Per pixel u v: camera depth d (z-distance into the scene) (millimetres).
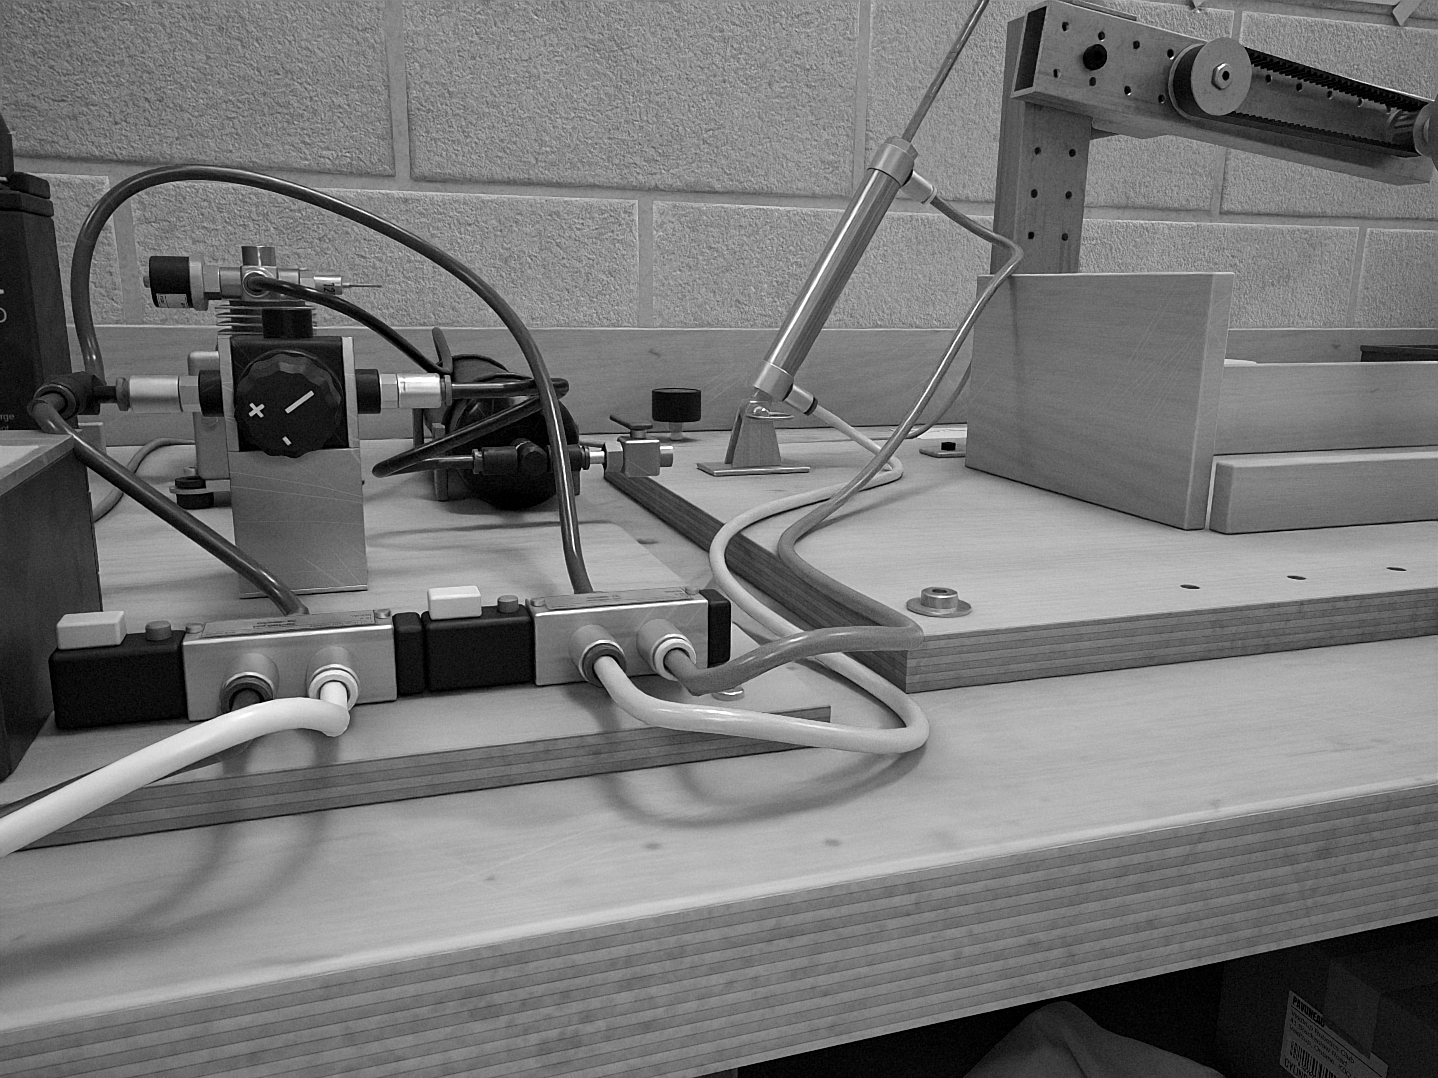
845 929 246
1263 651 397
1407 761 308
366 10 848
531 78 896
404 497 596
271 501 397
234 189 845
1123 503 546
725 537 467
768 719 262
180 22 811
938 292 1054
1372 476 520
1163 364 514
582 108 914
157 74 814
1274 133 711
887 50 987
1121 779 293
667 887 237
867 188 637
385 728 287
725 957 237
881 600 387
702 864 246
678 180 952
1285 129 693
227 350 382
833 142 989
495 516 551
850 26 972
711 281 981
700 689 280
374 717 295
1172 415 511
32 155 801
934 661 352
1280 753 311
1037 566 438
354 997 212
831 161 992
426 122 878
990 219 1056
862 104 992
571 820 265
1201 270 1146
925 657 351
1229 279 485
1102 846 265
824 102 979
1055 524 518
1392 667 385
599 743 288
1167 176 1108
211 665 287
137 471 662
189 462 698
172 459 708
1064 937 267
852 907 245
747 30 944
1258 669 381
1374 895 300
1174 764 303
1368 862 296
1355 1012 920
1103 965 273
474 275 474
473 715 297
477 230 908
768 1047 246
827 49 970
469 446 546
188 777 258
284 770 263
